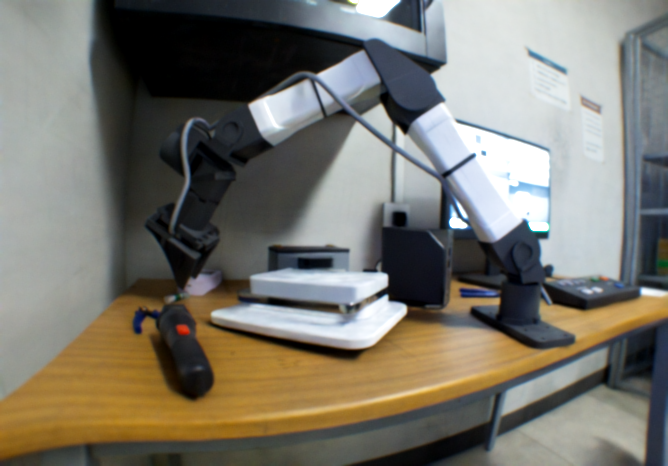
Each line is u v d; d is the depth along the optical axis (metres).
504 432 1.202
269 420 0.234
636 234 1.402
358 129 0.903
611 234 1.437
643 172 1.586
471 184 0.440
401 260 0.618
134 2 0.363
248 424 0.228
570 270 1.290
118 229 0.643
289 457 0.867
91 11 0.369
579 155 1.295
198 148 0.476
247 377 0.297
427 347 0.393
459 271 1.045
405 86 0.422
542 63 1.192
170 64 0.545
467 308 0.582
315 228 0.871
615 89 1.444
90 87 0.408
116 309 0.457
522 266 0.415
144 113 0.706
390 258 0.631
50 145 0.311
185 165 0.458
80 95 0.377
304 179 0.856
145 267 0.725
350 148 0.896
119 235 0.652
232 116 0.455
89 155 0.443
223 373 0.300
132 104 0.674
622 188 1.476
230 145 0.444
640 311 0.488
